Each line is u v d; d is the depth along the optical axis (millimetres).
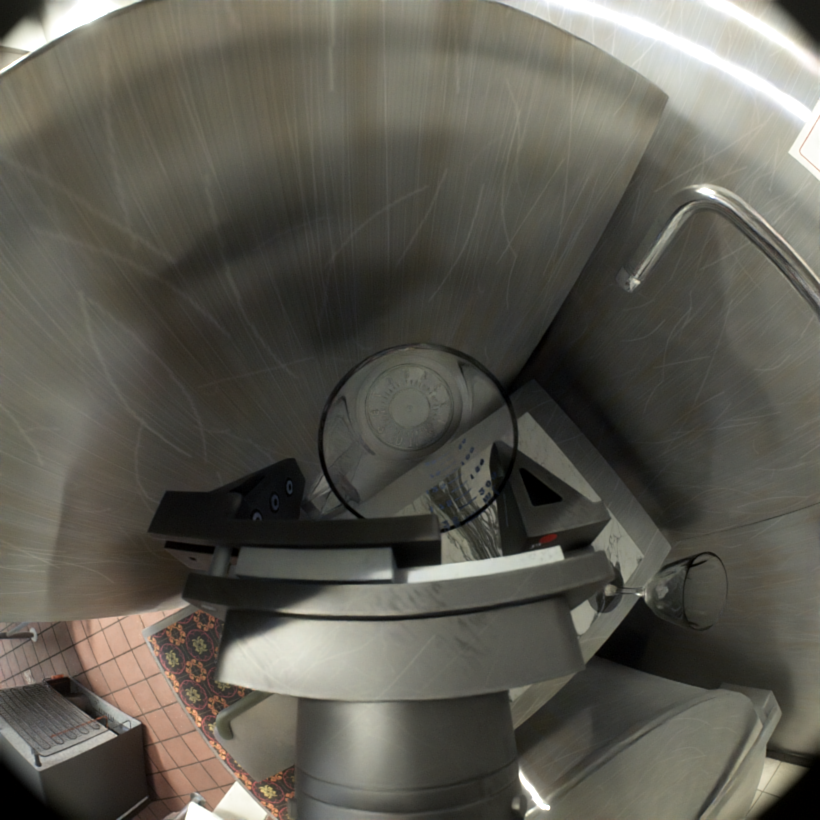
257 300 103
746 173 124
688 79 110
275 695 253
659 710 234
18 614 92
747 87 73
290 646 51
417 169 97
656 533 373
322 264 110
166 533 68
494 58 67
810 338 134
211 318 95
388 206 105
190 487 160
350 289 130
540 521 92
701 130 134
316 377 165
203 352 103
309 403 180
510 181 129
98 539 126
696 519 336
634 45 121
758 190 123
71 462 84
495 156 110
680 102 132
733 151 122
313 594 58
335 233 102
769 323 170
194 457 143
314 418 197
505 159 114
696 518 335
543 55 70
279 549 69
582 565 57
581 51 72
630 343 338
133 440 105
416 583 59
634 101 111
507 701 52
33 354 51
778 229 124
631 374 358
